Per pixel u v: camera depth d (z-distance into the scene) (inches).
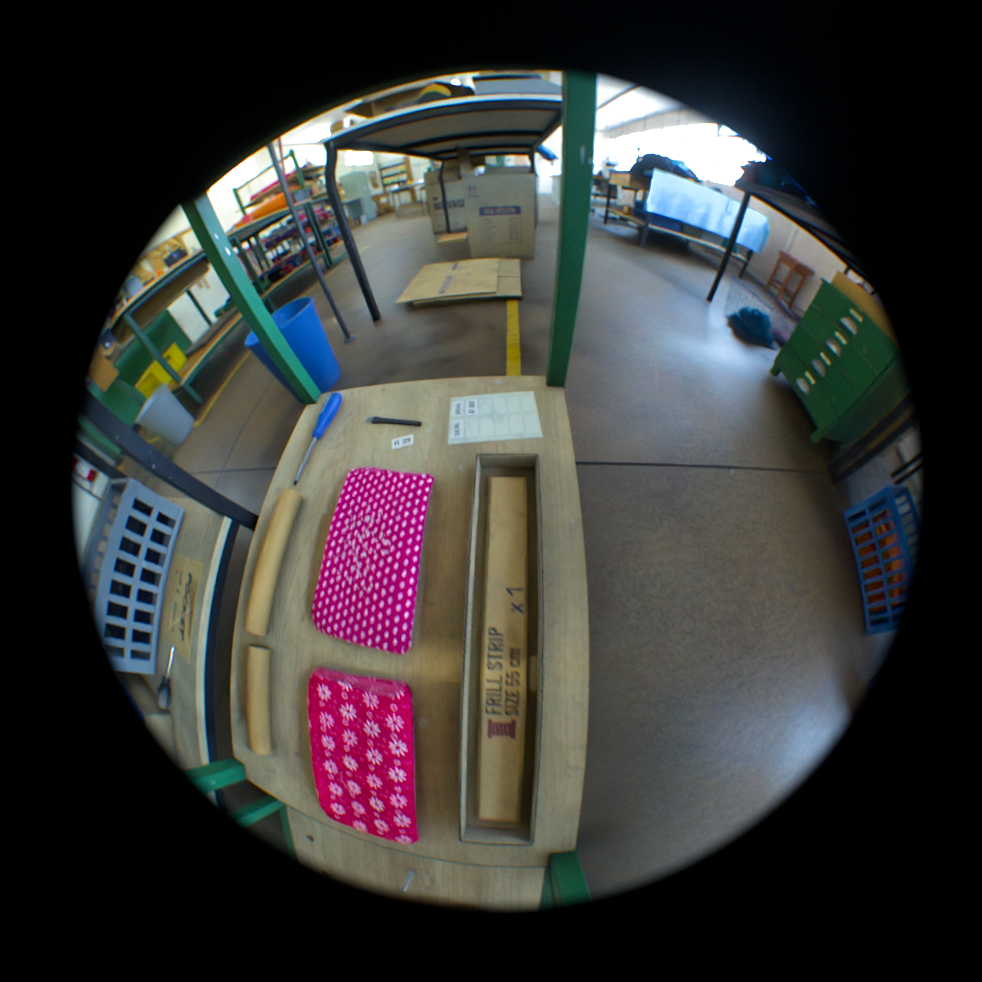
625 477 25.76
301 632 11.04
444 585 12.23
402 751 7.80
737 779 9.38
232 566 22.85
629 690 16.66
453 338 38.86
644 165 43.63
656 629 18.81
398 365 36.51
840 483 22.66
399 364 36.61
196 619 10.03
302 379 17.12
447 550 13.04
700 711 14.48
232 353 53.75
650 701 15.90
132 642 5.89
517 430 16.25
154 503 10.71
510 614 11.01
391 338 40.77
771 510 22.47
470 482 14.76
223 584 12.82
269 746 7.01
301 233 22.44
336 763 7.21
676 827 8.24
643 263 61.03
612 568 21.71
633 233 91.09
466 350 36.94
